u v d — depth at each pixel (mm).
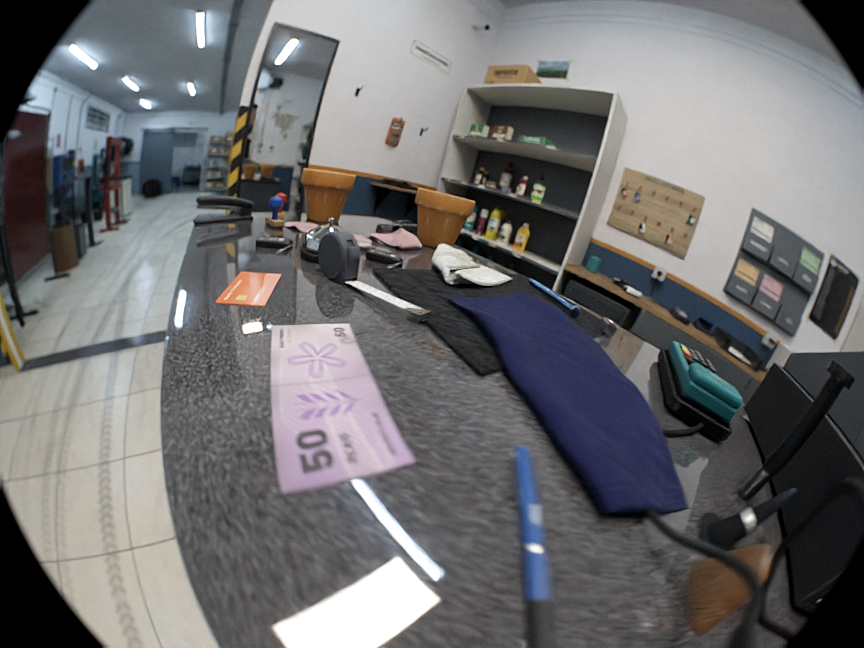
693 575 66
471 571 84
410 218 2121
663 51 839
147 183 4342
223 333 173
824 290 509
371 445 134
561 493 130
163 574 279
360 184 1668
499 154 1897
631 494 113
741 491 119
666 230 1211
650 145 1153
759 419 207
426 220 585
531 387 199
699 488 133
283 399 142
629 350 368
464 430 163
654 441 170
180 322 162
